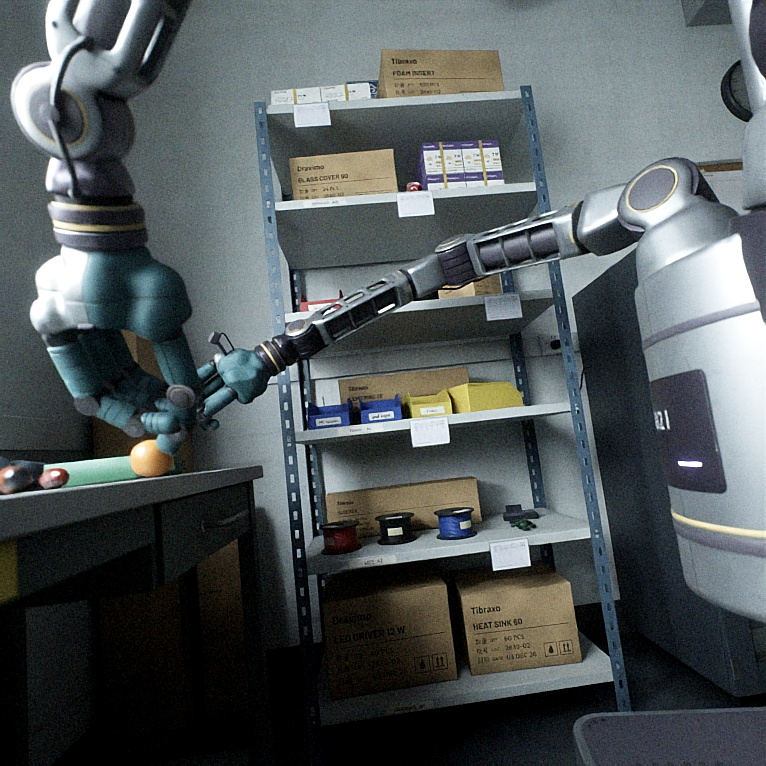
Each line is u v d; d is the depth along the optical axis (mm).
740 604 493
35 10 1344
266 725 954
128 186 464
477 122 1506
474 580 1429
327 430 1263
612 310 1532
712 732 715
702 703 1235
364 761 1159
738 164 1951
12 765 919
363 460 1727
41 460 1172
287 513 1688
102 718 1291
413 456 1739
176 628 1366
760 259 451
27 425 1104
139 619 1257
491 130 1553
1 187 1136
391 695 1231
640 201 764
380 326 1445
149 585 567
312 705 1175
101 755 1270
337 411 1519
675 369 551
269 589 1653
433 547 1251
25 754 944
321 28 1930
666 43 2016
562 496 1753
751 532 475
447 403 1360
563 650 1290
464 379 1596
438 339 1719
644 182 766
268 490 1694
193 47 1887
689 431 536
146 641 1250
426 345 1793
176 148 1831
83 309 454
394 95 1457
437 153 1496
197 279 1773
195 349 1741
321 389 1750
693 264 515
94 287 448
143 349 1373
